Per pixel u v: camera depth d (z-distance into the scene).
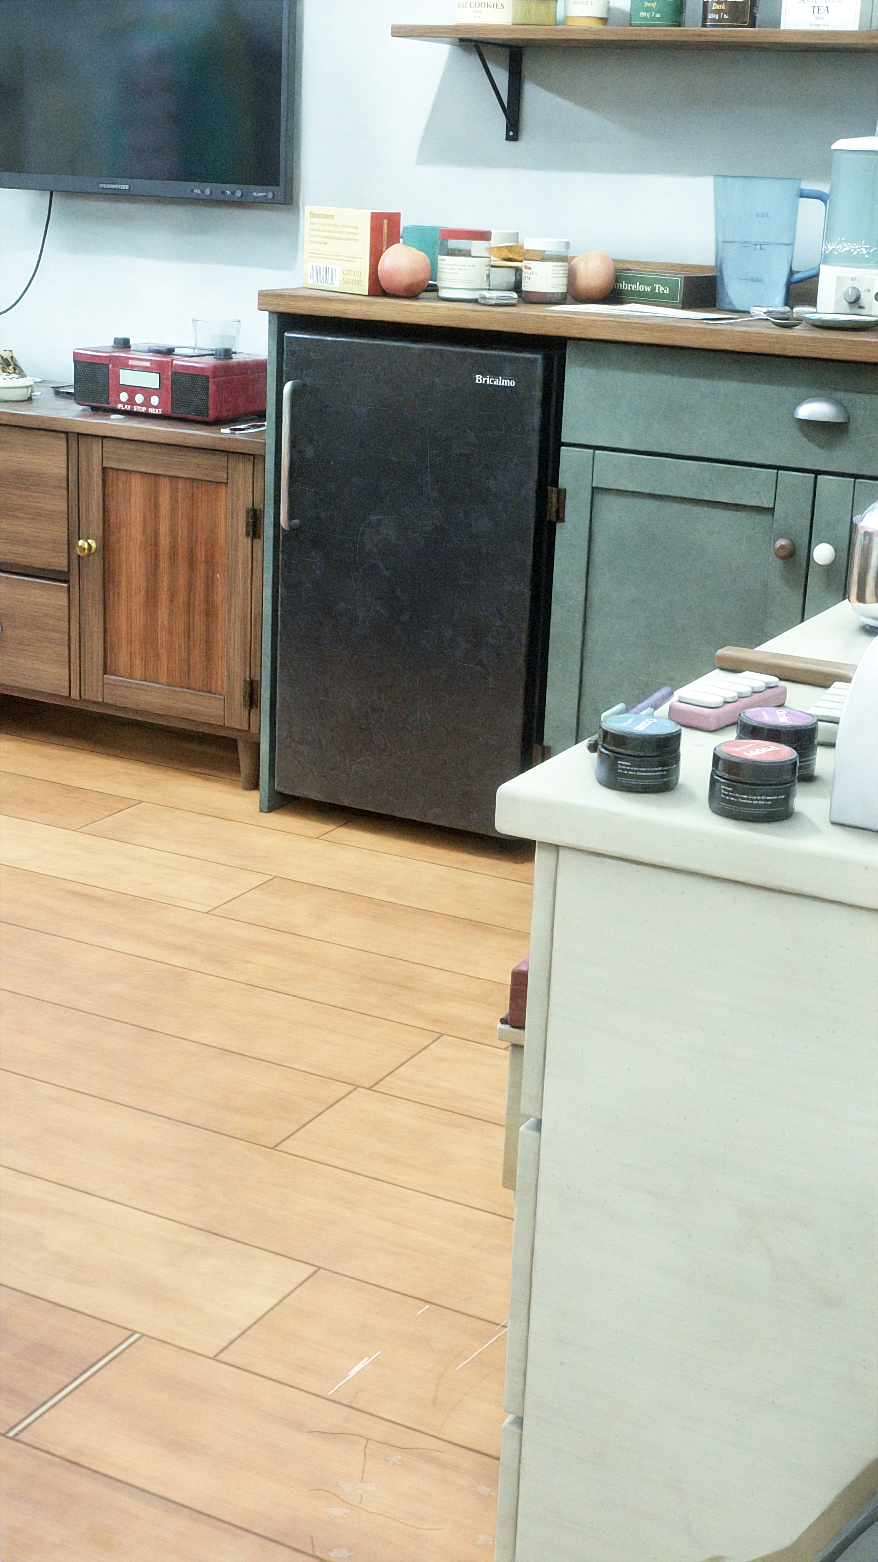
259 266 3.795
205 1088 2.469
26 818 3.417
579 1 3.245
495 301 3.097
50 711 4.060
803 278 3.186
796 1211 1.075
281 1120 2.396
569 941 1.101
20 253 4.039
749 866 1.028
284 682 3.397
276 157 3.593
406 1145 2.349
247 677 3.503
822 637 1.462
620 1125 1.113
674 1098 1.093
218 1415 1.835
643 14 3.185
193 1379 1.887
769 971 1.050
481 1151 2.343
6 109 3.834
